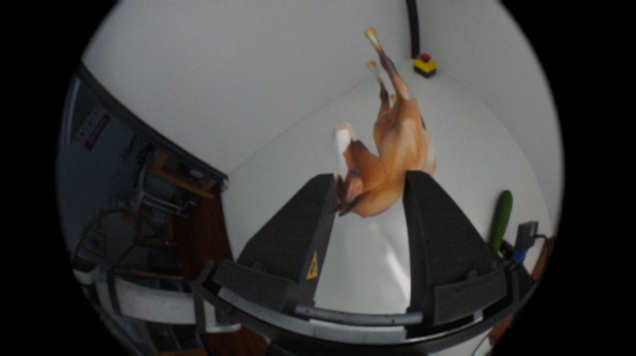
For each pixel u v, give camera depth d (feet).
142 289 0.311
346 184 0.257
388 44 1.347
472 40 0.561
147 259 4.567
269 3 0.724
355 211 0.266
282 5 0.773
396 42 1.342
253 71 1.150
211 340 3.222
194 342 2.954
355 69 1.519
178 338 2.738
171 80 0.821
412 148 0.316
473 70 0.823
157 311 0.294
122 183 4.875
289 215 0.272
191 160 1.385
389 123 0.352
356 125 1.484
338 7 0.897
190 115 1.144
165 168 4.068
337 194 0.270
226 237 4.983
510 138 0.674
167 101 0.920
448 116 1.120
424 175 0.261
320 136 1.593
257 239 0.242
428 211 0.197
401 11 0.978
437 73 1.339
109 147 4.190
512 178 0.592
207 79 1.003
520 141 0.538
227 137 1.528
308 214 0.264
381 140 0.371
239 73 1.106
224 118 1.356
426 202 0.211
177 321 0.356
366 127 1.433
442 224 0.169
